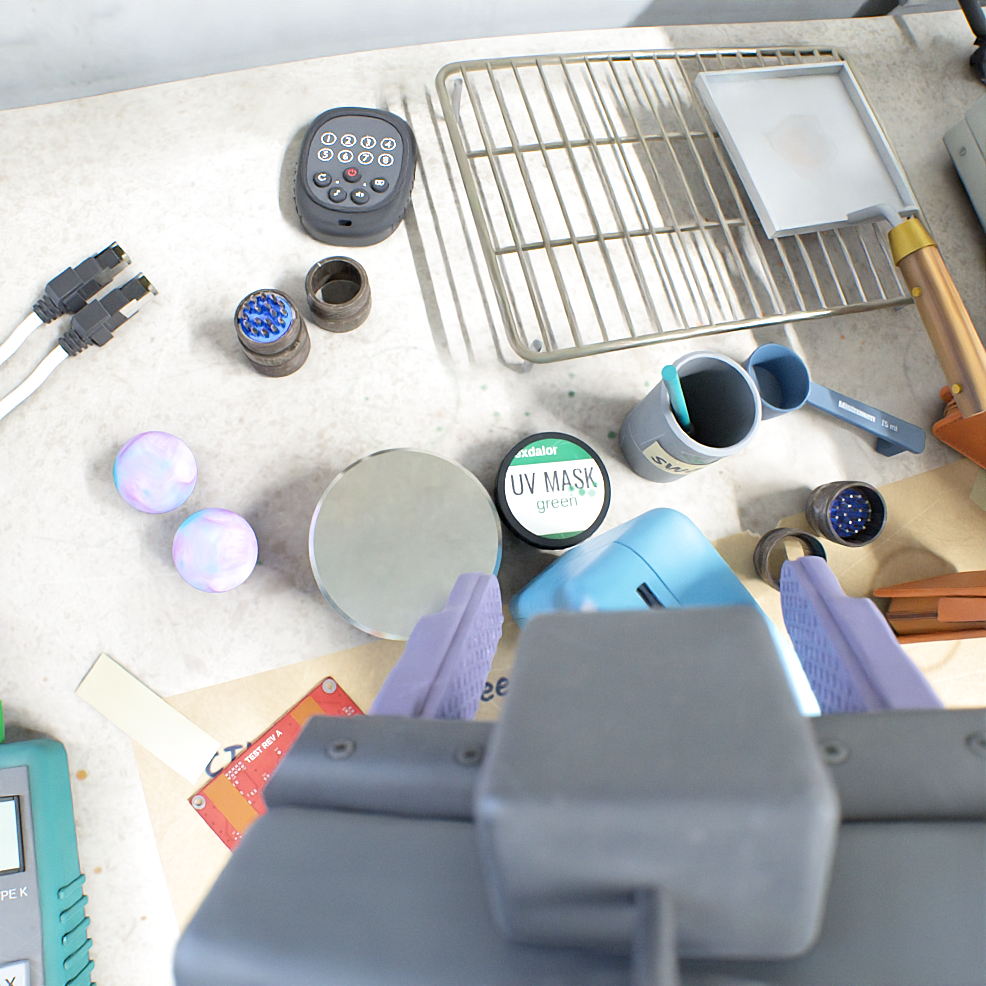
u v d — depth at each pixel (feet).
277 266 1.016
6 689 0.843
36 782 0.757
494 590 0.580
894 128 1.267
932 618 0.911
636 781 0.173
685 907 0.174
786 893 0.165
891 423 1.028
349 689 0.908
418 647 0.476
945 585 0.902
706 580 0.570
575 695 0.215
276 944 0.205
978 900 0.184
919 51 1.327
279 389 0.979
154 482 0.821
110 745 0.850
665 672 0.220
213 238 1.011
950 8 1.448
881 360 1.140
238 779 0.859
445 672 0.443
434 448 0.994
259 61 1.143
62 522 0.898
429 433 0.997
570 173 1.122
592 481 0.939
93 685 0.857
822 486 0.998
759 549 0.995
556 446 0.942
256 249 1.017
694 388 0.960
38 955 0.711
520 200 1.097
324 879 0.231
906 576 1.059
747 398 0.872
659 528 0.581
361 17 1.113
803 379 1.026
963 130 1.176
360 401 0.992
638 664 0.227
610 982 0.167
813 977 0.171
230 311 0.992
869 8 1.384
